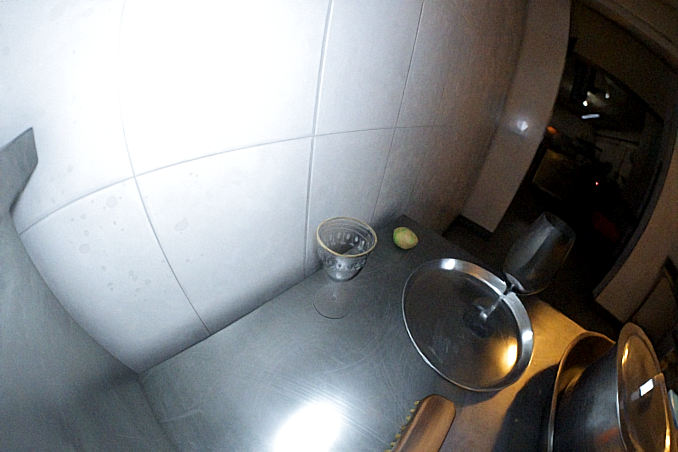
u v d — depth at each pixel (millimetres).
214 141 178
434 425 172
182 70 126
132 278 163
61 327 65
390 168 463
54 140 62
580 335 242
